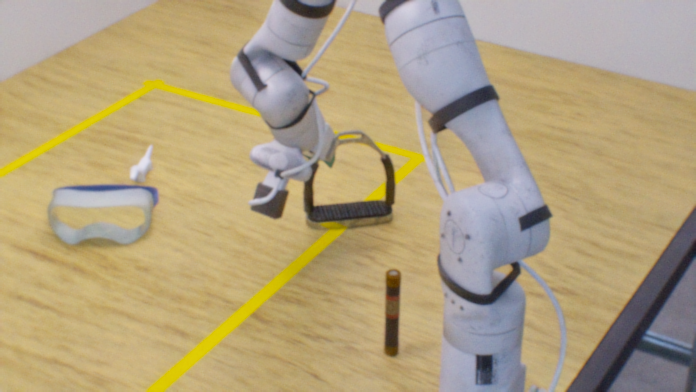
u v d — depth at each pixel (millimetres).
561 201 2043
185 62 2485
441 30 1383
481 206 1343
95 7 2585
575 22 2462
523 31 2530
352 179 2098
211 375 1656
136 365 1672
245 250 1912
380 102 2343
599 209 2023
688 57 2373
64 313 1770
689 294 3172
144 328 1742
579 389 1643
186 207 2017
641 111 2321
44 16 2461
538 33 2514
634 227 1978
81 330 1737
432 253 1909
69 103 2328
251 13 2700
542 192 2067
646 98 2367
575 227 1976
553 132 2247
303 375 1658
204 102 2336
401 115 2298
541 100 2356
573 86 2408
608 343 1727
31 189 2061
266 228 1965
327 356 1692
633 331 1751
